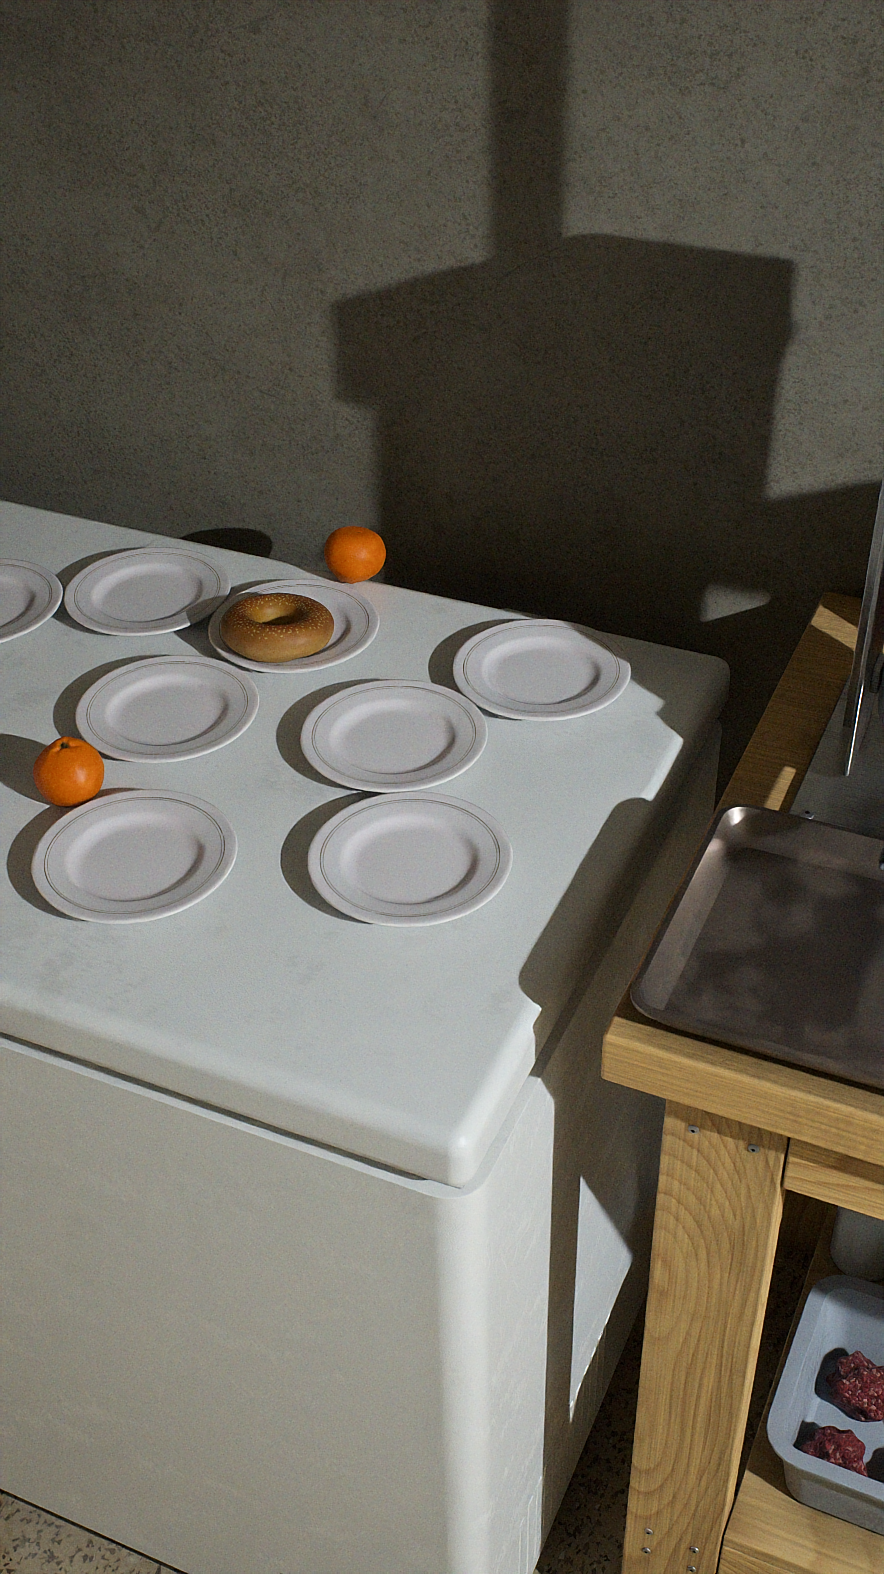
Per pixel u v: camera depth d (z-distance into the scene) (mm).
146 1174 1287
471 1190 1151
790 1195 2001
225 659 1544
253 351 1682
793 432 1495
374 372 1638
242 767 1415
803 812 1295
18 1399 1637
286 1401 1411
